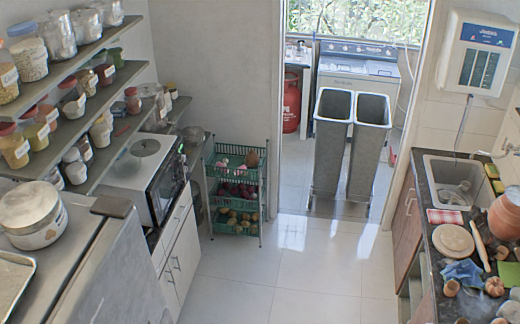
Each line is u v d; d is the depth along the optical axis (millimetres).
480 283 1619
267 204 3022
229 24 2266
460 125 2343
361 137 2757
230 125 2705
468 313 1505
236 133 2737
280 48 2311
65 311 716
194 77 2529
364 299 2525
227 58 2405
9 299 708
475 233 1842
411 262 2226
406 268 2279
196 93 2600
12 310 674
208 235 3016
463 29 1782
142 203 1816
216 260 2818
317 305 2502
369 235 2998
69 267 807
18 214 816
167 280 2093
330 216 3176
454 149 2430
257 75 2439
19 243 817
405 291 2384
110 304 867
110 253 861
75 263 820
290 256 2849
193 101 2642
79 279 784
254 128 2684
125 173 1861
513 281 1604
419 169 2324
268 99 2528
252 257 2843
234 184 2948
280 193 3406
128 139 1773
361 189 3049
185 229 2338
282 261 2812
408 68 3664
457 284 1579
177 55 2452
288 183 3511
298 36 3872
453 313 1513
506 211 1682
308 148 3937
